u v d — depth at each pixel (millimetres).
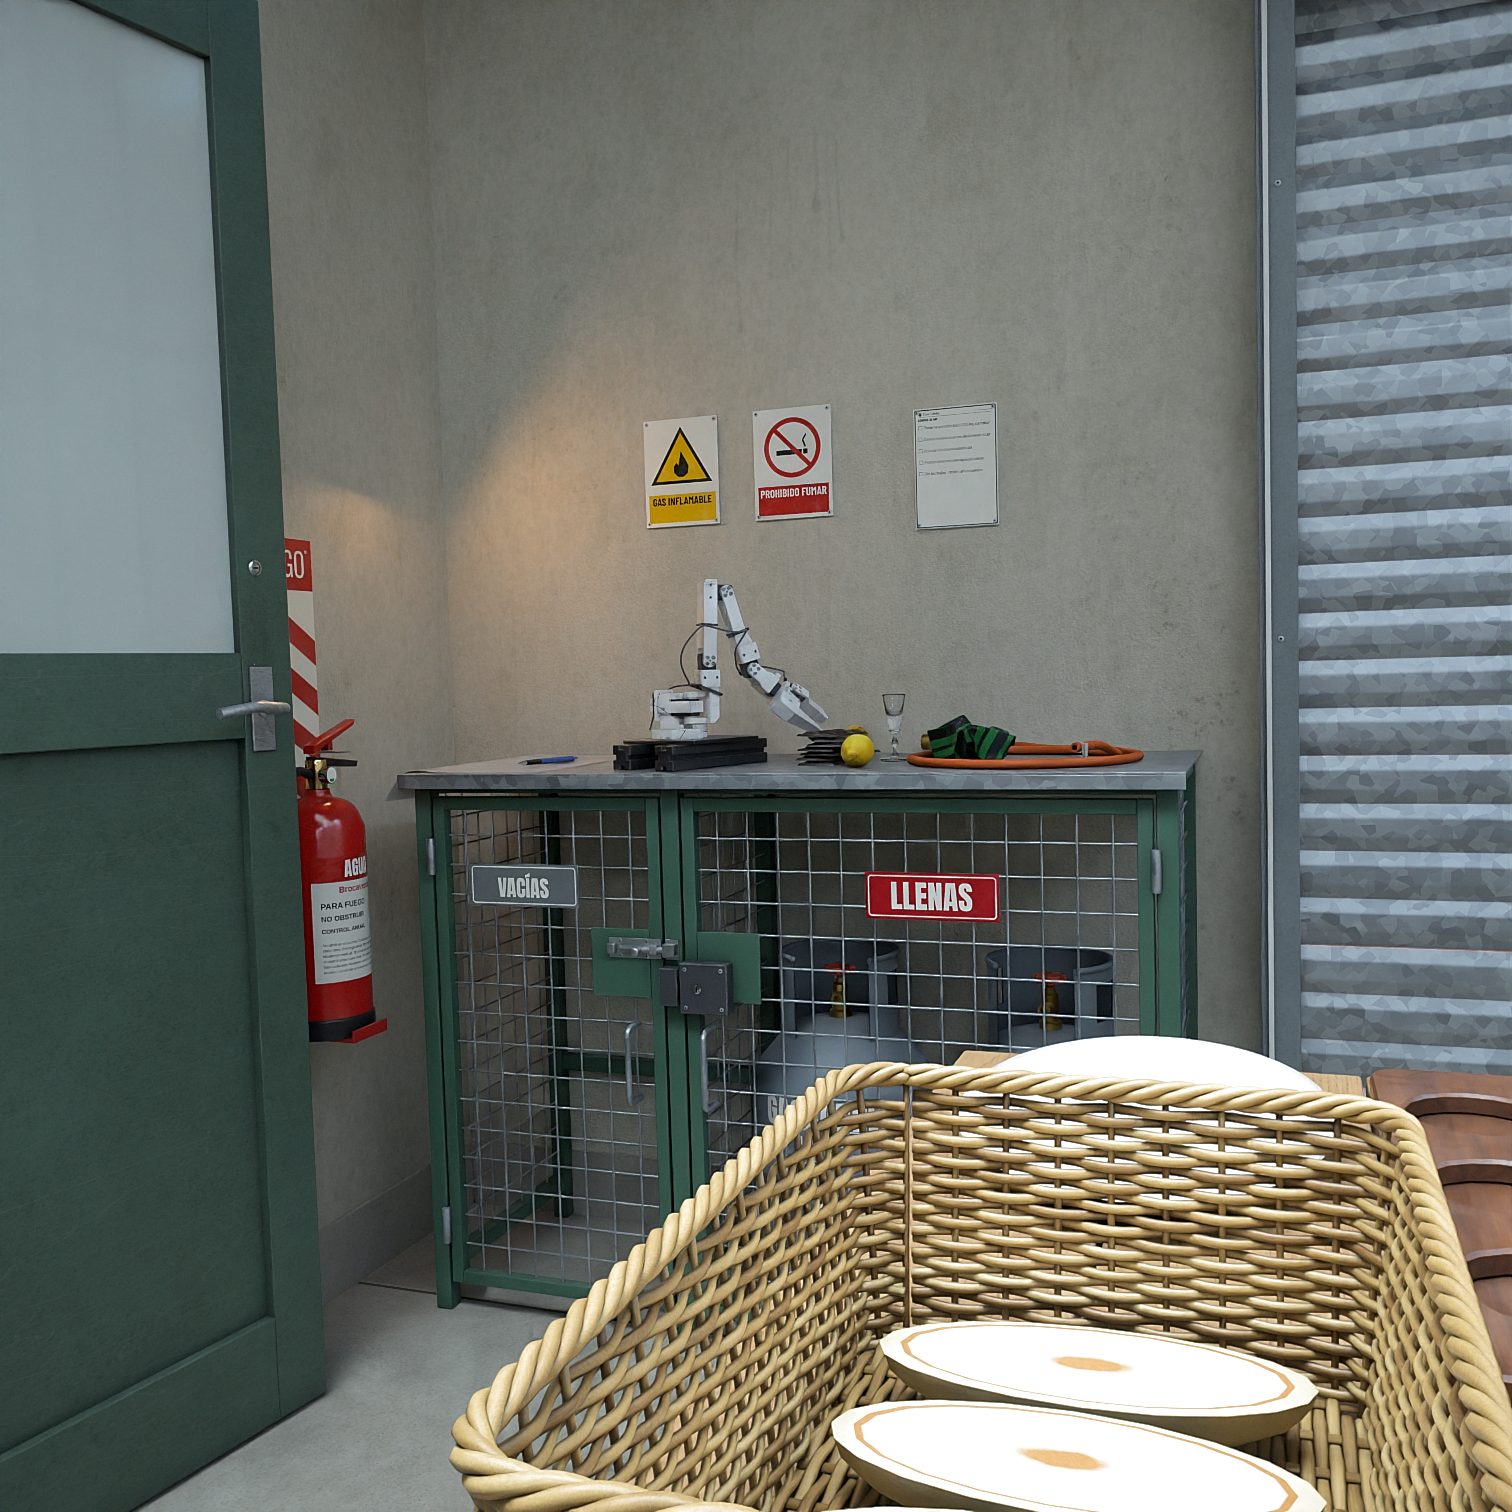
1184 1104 600
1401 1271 499
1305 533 2239
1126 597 2383
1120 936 2424
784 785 2104
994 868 2492
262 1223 2039
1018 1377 548
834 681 2570
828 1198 609
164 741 1872
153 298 1871
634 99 2629
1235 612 2324
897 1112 647
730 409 2604
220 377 1965
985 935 2505
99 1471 1792
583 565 2730
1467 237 2142
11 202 1697
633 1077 2766
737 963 2183
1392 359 2192
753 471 2597
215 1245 1967
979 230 2426
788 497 2572
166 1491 1888
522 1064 2851
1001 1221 624
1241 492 2309
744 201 2568
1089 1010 2166
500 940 2850
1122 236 2346
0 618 1687
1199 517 2334
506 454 2771
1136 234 2338
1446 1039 2194
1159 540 2358
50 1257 1749
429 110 2779
